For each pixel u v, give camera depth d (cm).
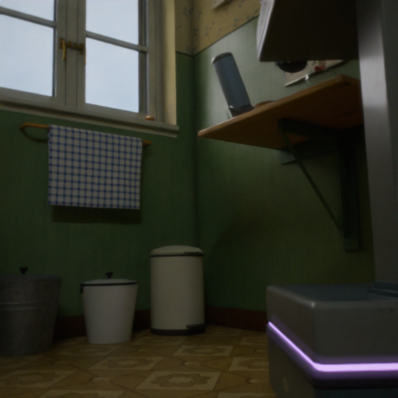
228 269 228.8
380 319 60.8
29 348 165.3
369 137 77.2
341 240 176.9
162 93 265.8
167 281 206.2
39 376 133.6
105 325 185.5
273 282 204.0
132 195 221.7
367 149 78.3
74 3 240.6
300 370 68.2
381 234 73.1
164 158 245.3
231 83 165.4
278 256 202.5
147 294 229.6
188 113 258.3
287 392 81.6
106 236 220.7
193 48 265.2
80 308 209.1
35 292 166.3
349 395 59.5
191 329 204.2
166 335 203.2
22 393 116.0
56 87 229.3
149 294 230.2
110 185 215.6
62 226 209.0
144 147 239.0
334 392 59.6
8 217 196.0
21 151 202.6
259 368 136.7
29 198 202.0
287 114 153.7
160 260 208.9
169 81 261.0
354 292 77.5
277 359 92.3
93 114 221.5
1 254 192.6
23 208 200.0
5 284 163.5
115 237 223.4
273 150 208.9
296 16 88.6
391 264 69.4
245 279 218.6
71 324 205.3
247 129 169.9
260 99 217.8
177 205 246.4
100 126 226.0
